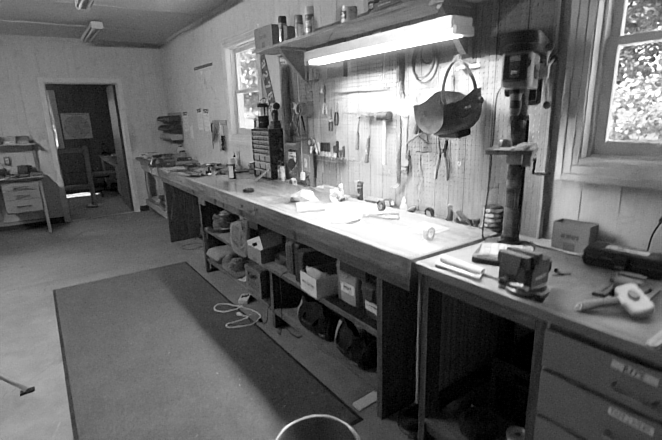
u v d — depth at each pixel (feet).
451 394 7.586
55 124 29.744
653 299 4.433
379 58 8.772
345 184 10.500
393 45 6.985
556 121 6.127
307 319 8.797
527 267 4.309
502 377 6.105
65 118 30.000
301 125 11.733
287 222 8.446
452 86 7.314
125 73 21.586
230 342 9.517
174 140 22.814
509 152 5.263
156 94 22.598
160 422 7.085
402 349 6.954
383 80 8.626
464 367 6.840
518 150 5.205
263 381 8.090
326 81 10.428
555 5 5.794
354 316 7.293
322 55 8.507
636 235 5.533
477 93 6.539
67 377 8.420
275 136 12.564
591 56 5.613
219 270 14.026
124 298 12.022
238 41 14.238
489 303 4.955
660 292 4.591
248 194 10.630
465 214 7.637
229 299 11.789
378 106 9.042
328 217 7.985
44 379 8.393
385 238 6.613
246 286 11.389
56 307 11.600
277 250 10.224
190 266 14.459
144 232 18.978
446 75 6.940
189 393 7.805
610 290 4.579
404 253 5.900
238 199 10.334
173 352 9.183
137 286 12.852
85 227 20.182
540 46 5.063
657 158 5.342
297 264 8.646
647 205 5.376
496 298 4.745
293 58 10.787
